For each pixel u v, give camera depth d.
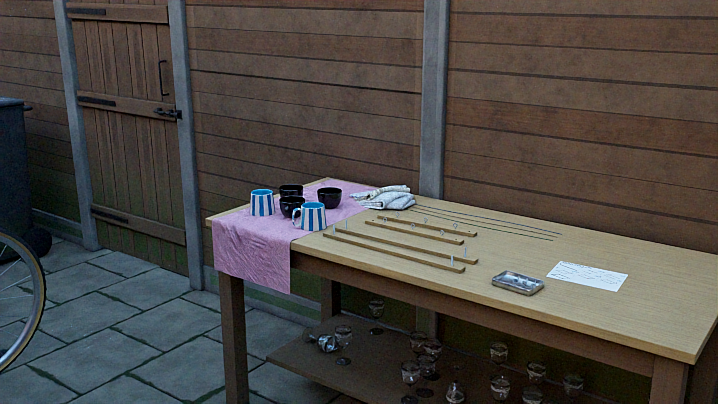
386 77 2.992
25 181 4.440
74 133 4.451
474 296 2.054
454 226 2.545
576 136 2.563
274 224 2.630
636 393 2.663
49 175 4.813
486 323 2.100
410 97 2.944
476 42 2.708
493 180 2.805
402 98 2.969
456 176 2.903
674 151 2.376
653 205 2.459
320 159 3.323
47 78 4.540
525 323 2.020
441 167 2.914
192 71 3.708
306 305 3.606
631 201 2.501
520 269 2.220
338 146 3.239
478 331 3.021
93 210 4.545
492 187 2.816
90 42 4.176
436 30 2.762
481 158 2.814
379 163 3.122
